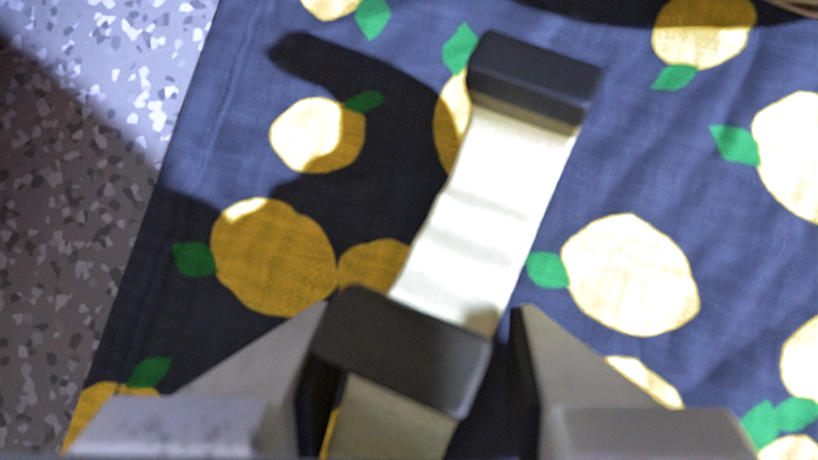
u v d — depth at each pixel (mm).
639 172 137
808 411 127
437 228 109
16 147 156
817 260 131
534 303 136
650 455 74
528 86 95
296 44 150
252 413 81
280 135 148
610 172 138
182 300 145
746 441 76
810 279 130
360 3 149
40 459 67
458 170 115
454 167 115
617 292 134
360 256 142
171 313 145
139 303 146
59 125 155
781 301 130
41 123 156
